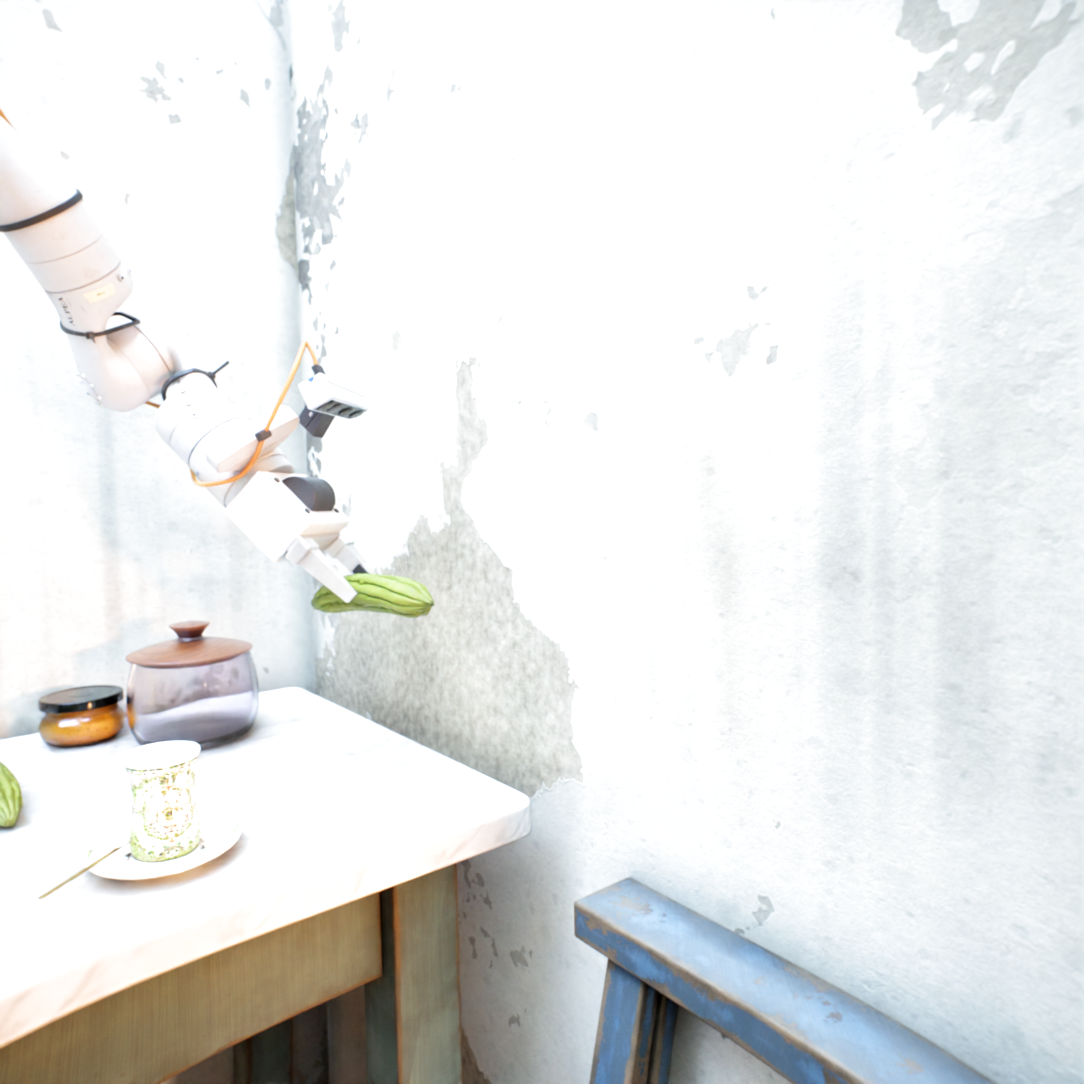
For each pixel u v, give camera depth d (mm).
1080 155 396
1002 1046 451
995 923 445
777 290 526
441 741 903
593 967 716
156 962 507
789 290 519
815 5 496
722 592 576
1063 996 426
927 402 454
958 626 448
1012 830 434
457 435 840
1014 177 415
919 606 465
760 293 537
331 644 1128
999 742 435
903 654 474
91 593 994
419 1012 679
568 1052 752
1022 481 418
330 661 1134
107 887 564
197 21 1048
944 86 440
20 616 949
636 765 657
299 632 1161
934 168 445
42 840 645
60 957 486
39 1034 530
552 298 705
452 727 882
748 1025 502
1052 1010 431
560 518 714
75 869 593
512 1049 825
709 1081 616
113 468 1003
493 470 792
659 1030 599
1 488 933
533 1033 794
